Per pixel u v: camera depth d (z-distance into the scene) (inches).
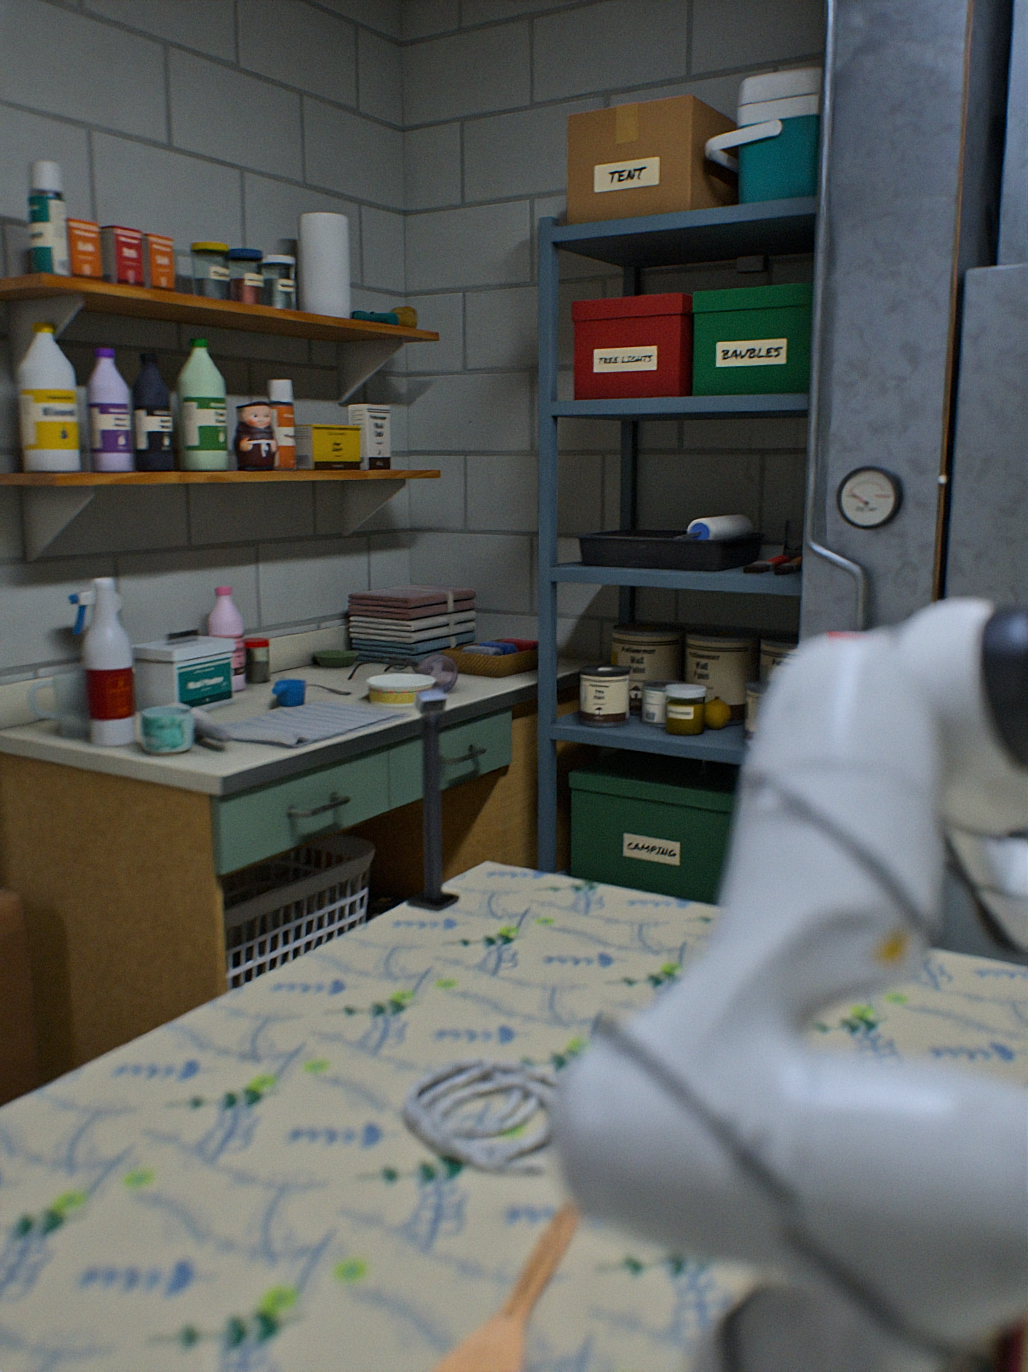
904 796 25.40
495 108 113.89
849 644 27.79
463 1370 35.42
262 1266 40.46
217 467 93.66
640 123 92.00
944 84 70.55
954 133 70.70
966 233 73.86
